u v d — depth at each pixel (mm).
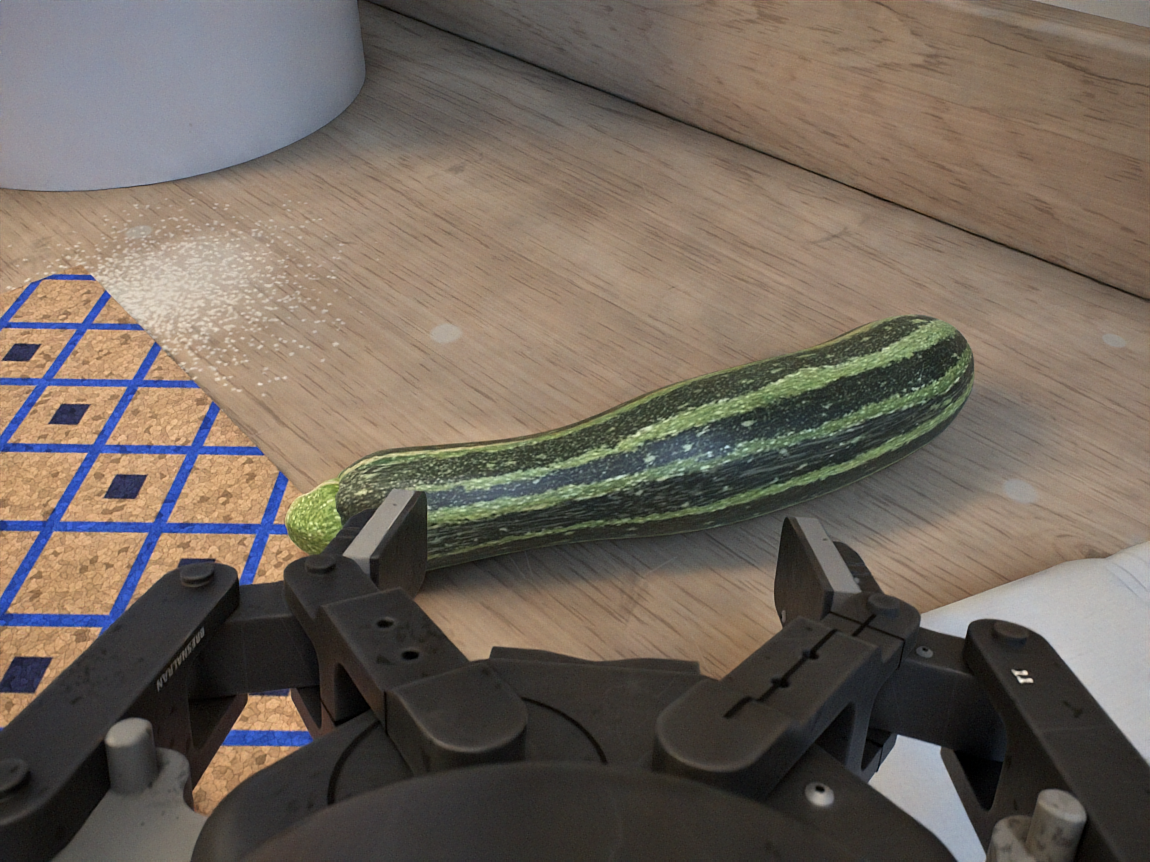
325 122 436
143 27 344
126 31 342
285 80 401
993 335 316
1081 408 287
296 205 378
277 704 203
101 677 105
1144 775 98
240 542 238
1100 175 319
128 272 339
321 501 216
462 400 286
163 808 94
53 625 218
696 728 90
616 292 333
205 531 241
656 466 216
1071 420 283
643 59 437
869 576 157
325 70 423
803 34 370
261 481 255
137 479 255
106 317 313
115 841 89
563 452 220
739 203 385
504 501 216
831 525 249
